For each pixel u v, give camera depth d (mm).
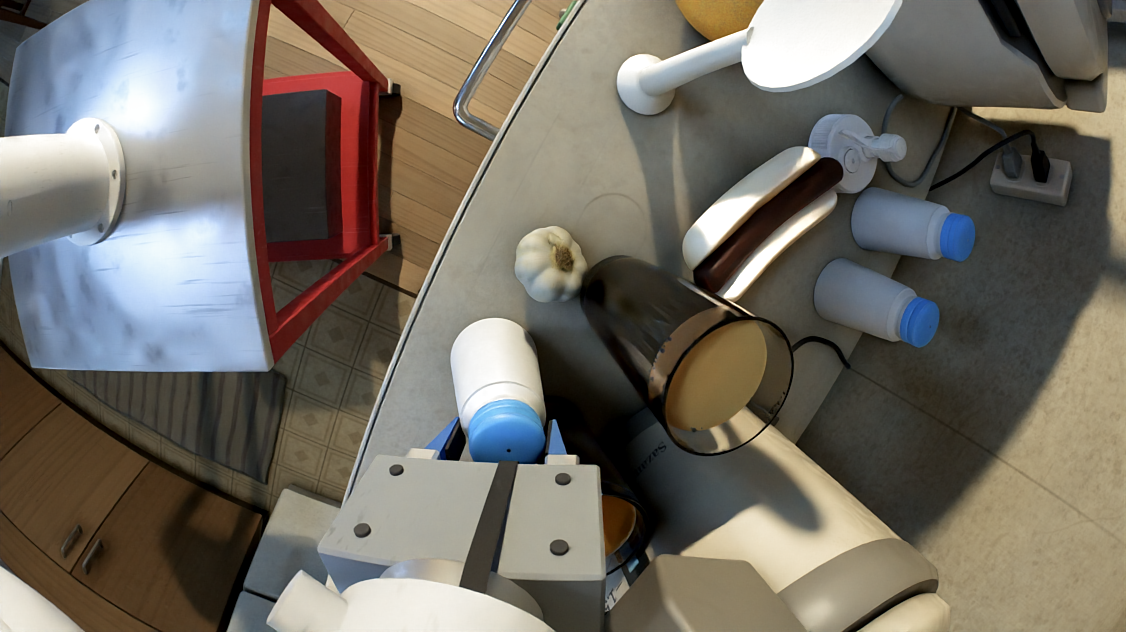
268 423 1043
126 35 187
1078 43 114
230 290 299
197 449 985
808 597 153
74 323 239
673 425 190
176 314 285
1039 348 259
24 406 529
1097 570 133
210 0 214
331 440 1128
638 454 293
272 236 660
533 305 293
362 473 294
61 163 152
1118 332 186
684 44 264
